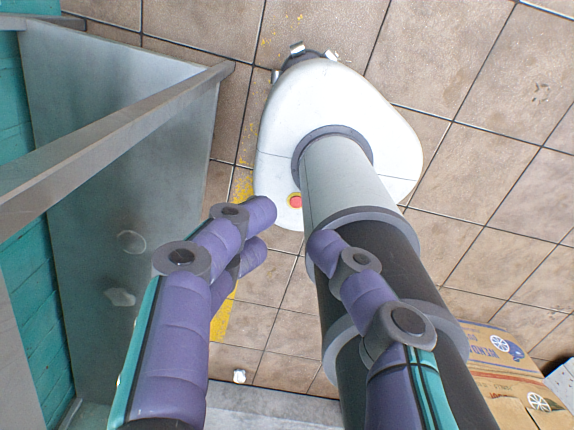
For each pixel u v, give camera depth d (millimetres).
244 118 921
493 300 1285
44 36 628
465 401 208
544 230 1102
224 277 83
